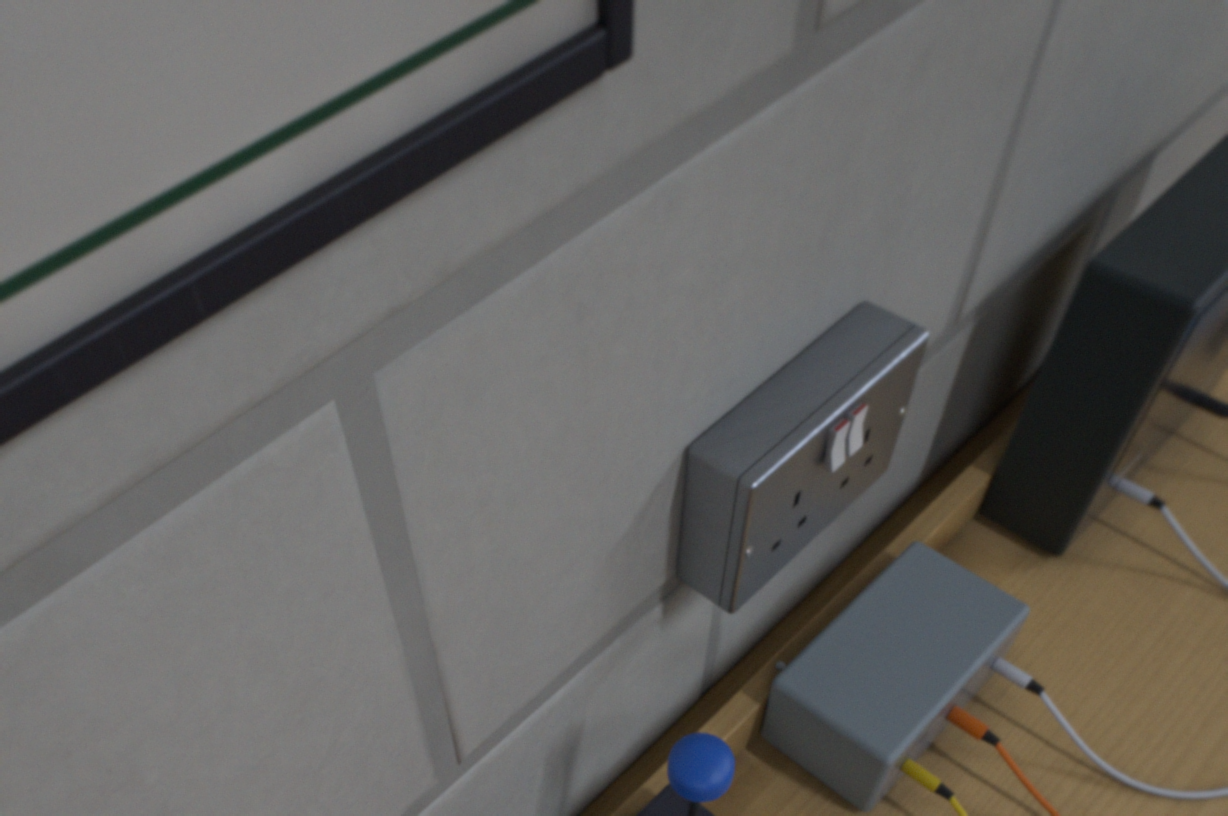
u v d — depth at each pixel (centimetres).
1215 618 66.5
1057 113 53.9
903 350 47.4
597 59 27.2
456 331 30.9
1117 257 56.0
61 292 21.0
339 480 31.0
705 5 30.5
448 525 36.2
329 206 23.8
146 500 26.4
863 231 46.0
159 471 26.1
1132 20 54.0
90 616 27.1
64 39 18.4
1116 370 58.5
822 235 43.5
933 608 60.8
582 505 42.0
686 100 32.3
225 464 27.5
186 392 25.2
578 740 56.1
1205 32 63.3
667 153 33.3
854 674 58.7
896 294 52.5
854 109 39.6
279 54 21.4
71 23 18.3
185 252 22.4
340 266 26.4
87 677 28.3
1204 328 57.6
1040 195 59.0
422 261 28.3
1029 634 67.1
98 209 20.5
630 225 33.9
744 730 61.8
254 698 34.0
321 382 28.3
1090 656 65.8
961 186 50.7
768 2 32.5
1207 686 63.8
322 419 29.1
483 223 29.1
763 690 61.6
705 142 34.4
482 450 35.1
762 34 33.2
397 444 31.9
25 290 20.4
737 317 42.3
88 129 19.5
